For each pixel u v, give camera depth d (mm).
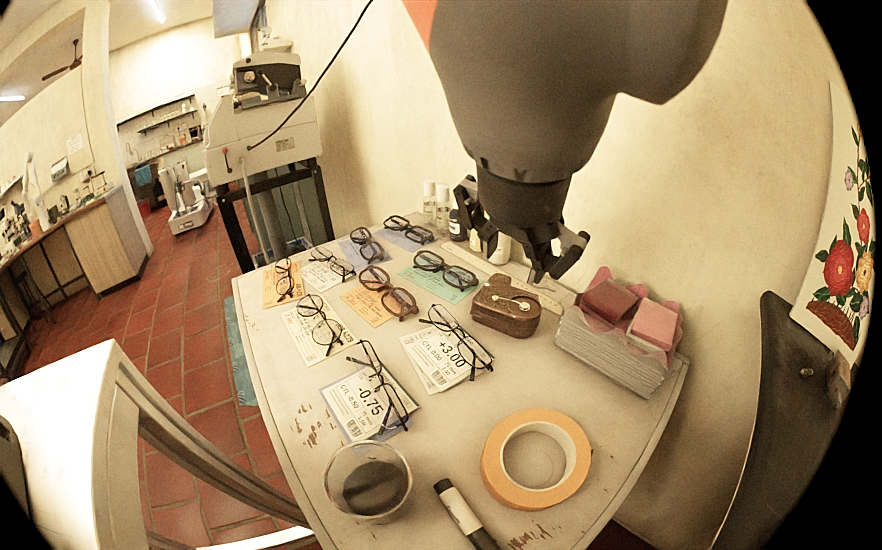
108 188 1509
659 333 249
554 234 222
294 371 355
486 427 272
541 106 110
